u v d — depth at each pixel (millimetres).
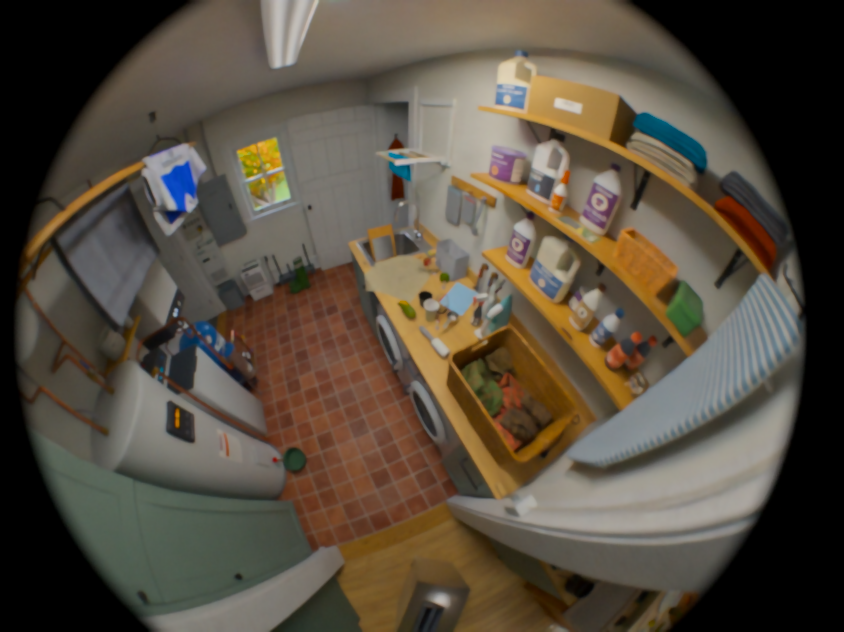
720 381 126
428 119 1175
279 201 2236
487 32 347
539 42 313
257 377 2079
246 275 2391
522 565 767
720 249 228
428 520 1388
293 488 1486
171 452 573
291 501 1336
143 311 832
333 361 2217
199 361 1131
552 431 767
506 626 722
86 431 286
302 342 2346
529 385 996
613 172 430
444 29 375
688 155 162
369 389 2051
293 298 2742
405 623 579
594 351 687
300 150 1784
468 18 267
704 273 308
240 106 1186
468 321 1333
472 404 858
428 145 1323
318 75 1024
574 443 843
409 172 1244
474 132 937
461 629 761
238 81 561
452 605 651
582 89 282
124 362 550
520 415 854
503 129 781
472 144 997
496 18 233
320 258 2890
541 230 894
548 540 311
